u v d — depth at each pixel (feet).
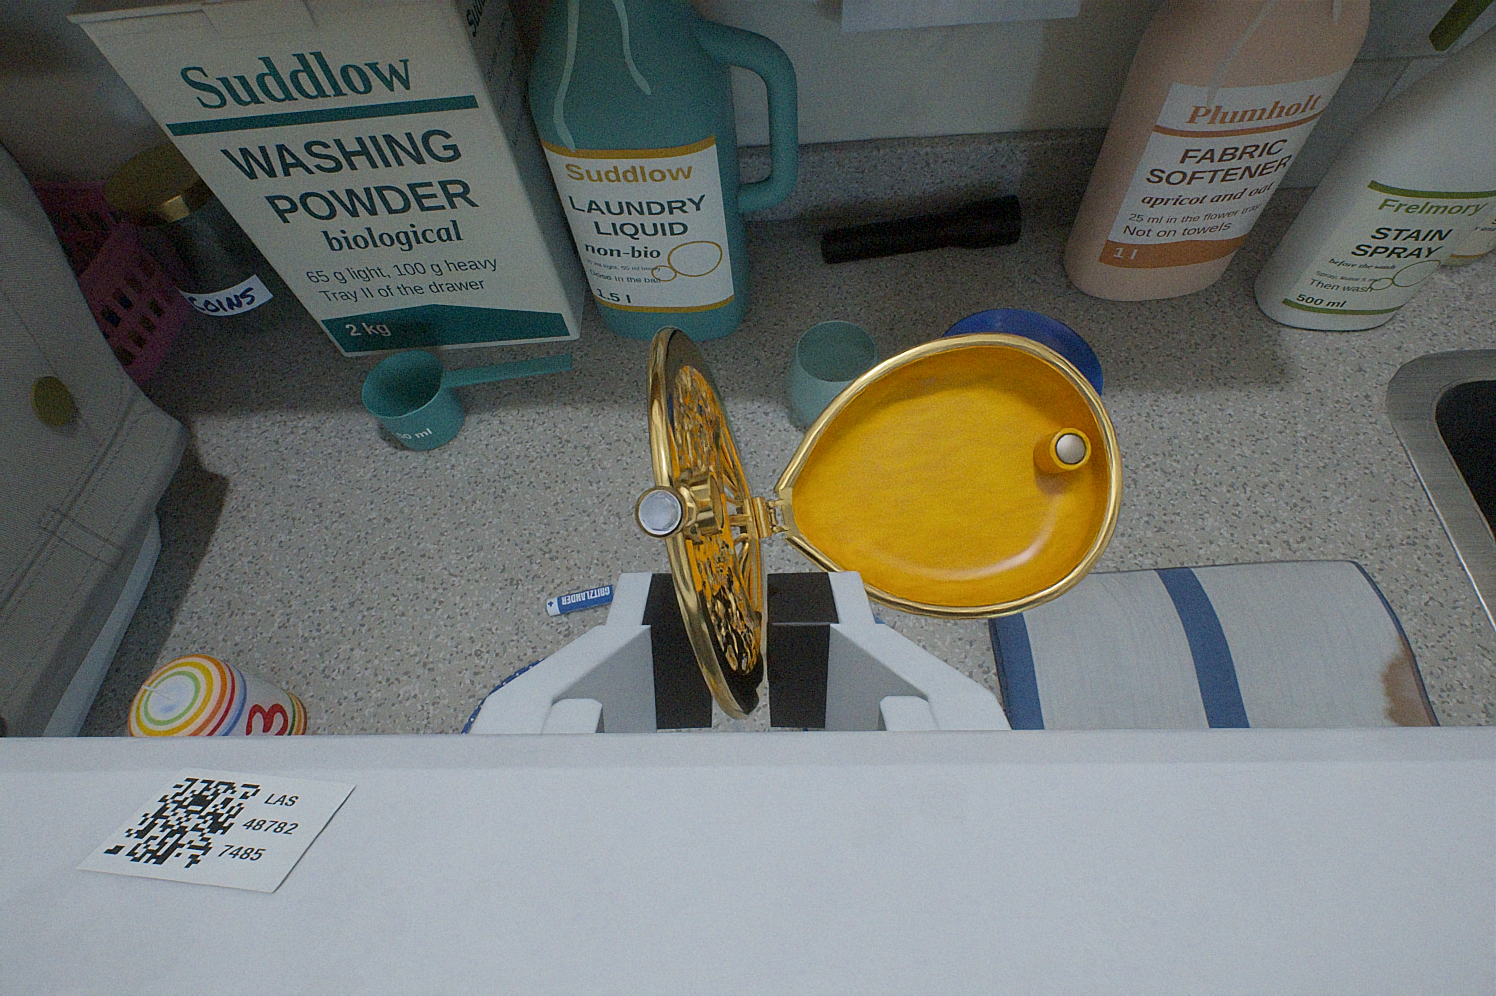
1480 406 1.666
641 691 0.337
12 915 0.172
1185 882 0.179
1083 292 1.817
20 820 0.196
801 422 1.691
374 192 1.491
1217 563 1.445
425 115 1.357
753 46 1.315
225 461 1.767
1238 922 0.170
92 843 0.190
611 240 1.570
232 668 1.279
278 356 1.927
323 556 1.614
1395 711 1.270
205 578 1.610
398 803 0.201
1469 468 1.850
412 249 1.614
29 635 1.177
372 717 1.426
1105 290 1.761
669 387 0.297
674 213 1.496
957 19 1.519
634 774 0.210
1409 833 0.192
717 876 0.181
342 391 1.849
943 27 1.639
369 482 1.703
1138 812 0.198
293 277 1.673
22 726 1.156
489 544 1.596
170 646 1.535
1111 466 0.489
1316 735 0.228
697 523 0.287
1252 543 1.460
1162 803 0.200
